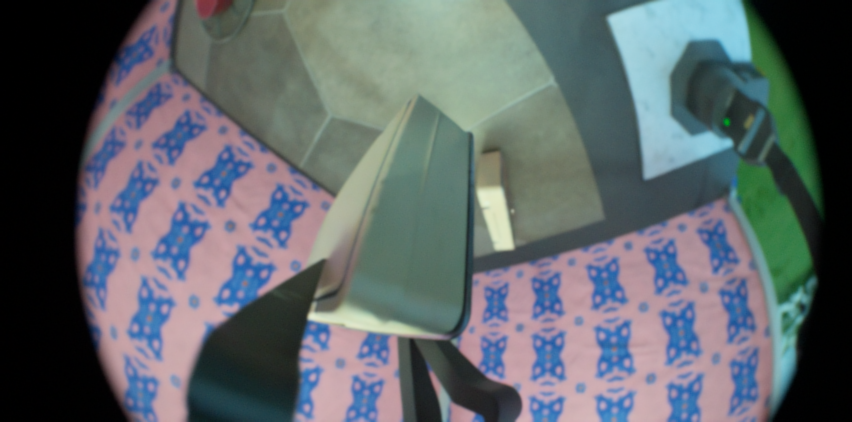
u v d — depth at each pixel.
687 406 0.184
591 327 0.505
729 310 0.213
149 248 0.157
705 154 0.252
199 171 0.291
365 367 0.512
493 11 0.207
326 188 0.576
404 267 0.061
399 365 0.090
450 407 0.630
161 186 0.196
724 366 0.156
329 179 0.542
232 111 0.344
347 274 0.052
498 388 0.066
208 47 0.176
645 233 0.511
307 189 0.543
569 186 0.454
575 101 0.296
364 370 0.506
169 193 0.217
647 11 0.120
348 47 0.262
